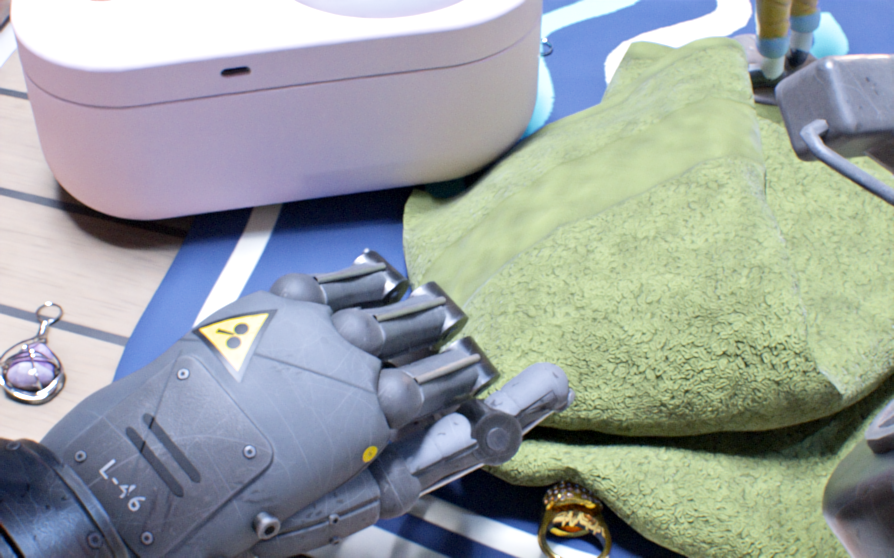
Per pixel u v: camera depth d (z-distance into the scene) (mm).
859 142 281
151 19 448
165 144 458
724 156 436
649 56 537
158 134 454
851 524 216
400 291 387
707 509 397
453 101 469
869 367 403
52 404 443
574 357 399
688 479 400
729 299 392
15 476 300
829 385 386
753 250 401
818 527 395
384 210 509
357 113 464
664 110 466
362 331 345
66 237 495
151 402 330
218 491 324
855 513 215
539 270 418
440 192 517
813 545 393
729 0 609
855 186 462
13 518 292
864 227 450
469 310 425
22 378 439
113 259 489
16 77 557
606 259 414
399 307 368
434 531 414
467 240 453
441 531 414
